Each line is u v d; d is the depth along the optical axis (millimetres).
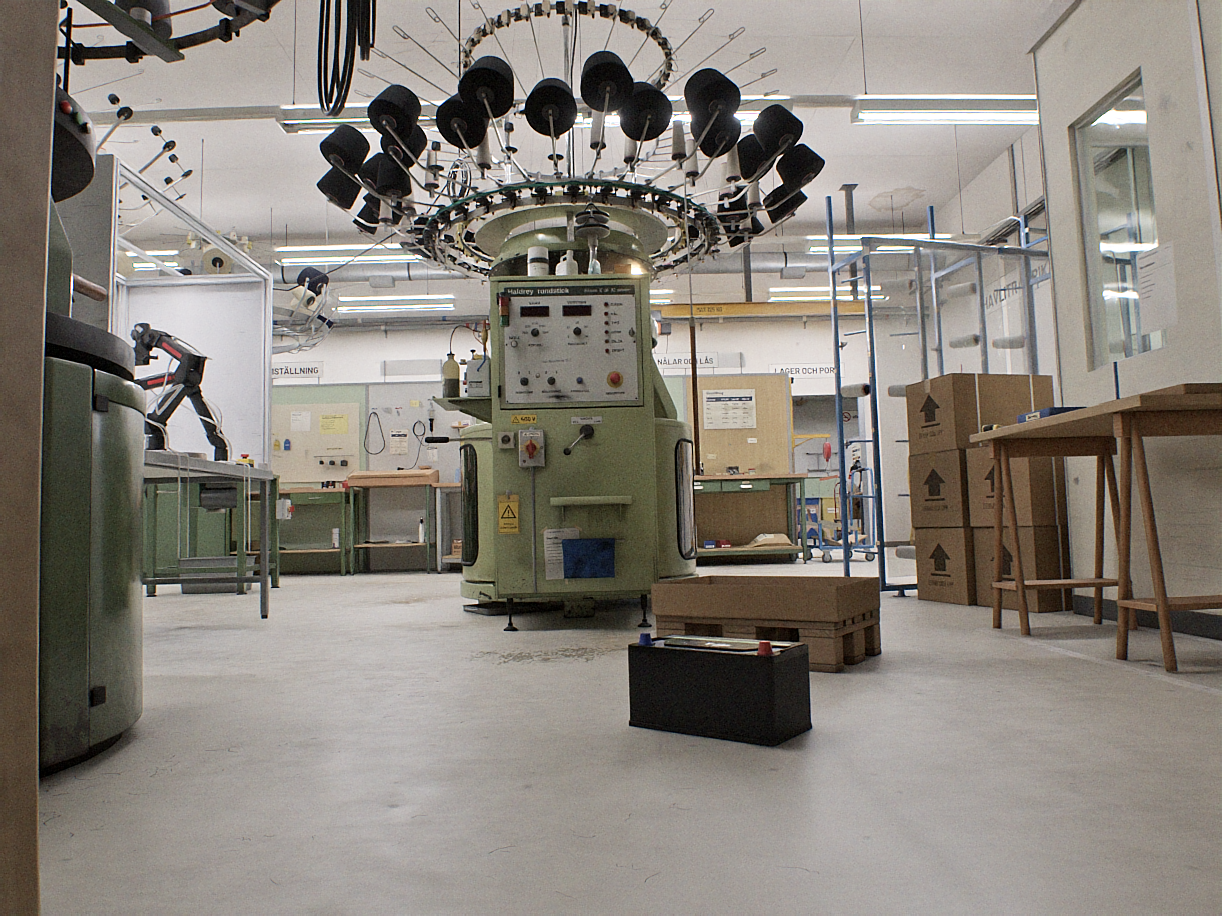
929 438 4330
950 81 8231
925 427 4363
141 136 8878
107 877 1068
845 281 4869
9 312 81
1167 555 2986
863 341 12319
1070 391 3588
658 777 1466
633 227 4660
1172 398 2240
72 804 1366
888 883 1005
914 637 3057
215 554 8425
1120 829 1139
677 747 1660
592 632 3482
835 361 5263
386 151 4141
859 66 7933
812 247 8942
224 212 11122
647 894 998
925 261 11627
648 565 3595
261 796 1403
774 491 9041
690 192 10956
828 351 12298
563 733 1798
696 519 9003
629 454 3628
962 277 11128
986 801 1280
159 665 2842
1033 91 8441
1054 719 1771
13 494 81
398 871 1083
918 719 1821
